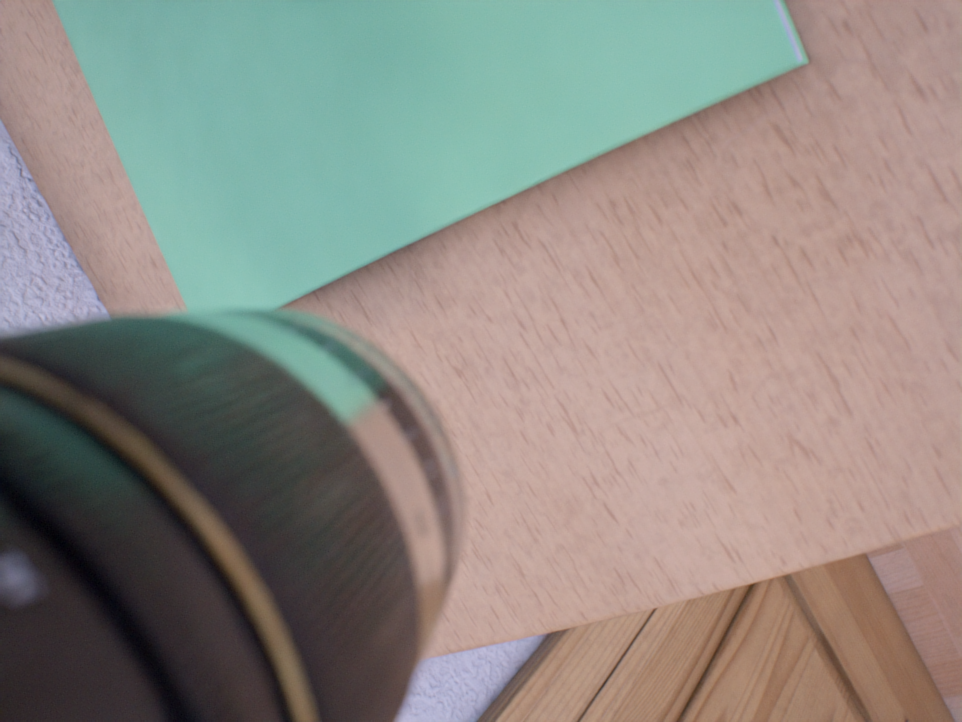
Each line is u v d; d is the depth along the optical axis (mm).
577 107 181
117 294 339
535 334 224
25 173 352
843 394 181
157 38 251
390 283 247
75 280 350
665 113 170
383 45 204
